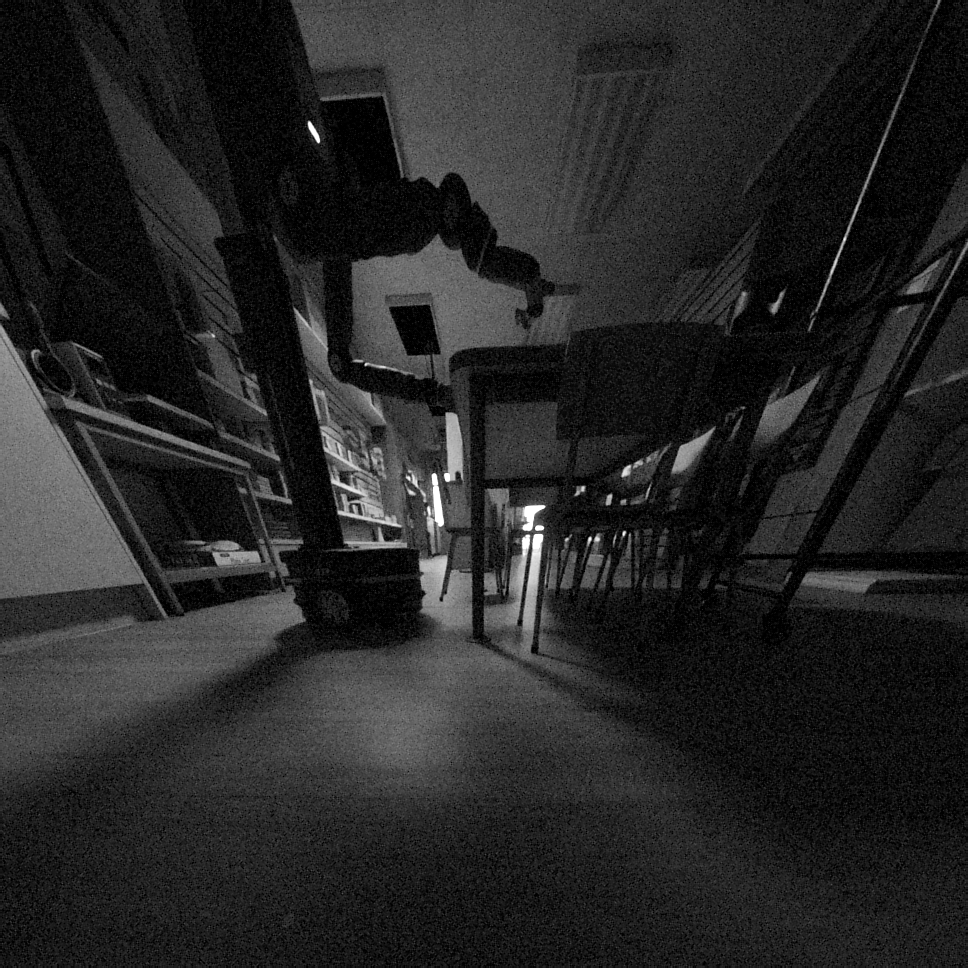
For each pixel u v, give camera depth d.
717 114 2.194
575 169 2.429
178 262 1.806
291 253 0.811
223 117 0.607
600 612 1.098
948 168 2.548
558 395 0.654
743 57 1.937
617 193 2.599
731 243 3.151
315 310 3.002
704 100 2.123
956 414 1.581
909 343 1.452
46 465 0.994
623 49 1.888
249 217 0.722
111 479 1.152
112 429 1.156
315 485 1.000
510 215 2.836
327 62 1.920
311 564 0.966
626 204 2.766
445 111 2.148
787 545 2.005
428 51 1.886
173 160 1.630
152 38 1.804
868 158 2.469
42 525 0.986
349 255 0.598
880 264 2.411
